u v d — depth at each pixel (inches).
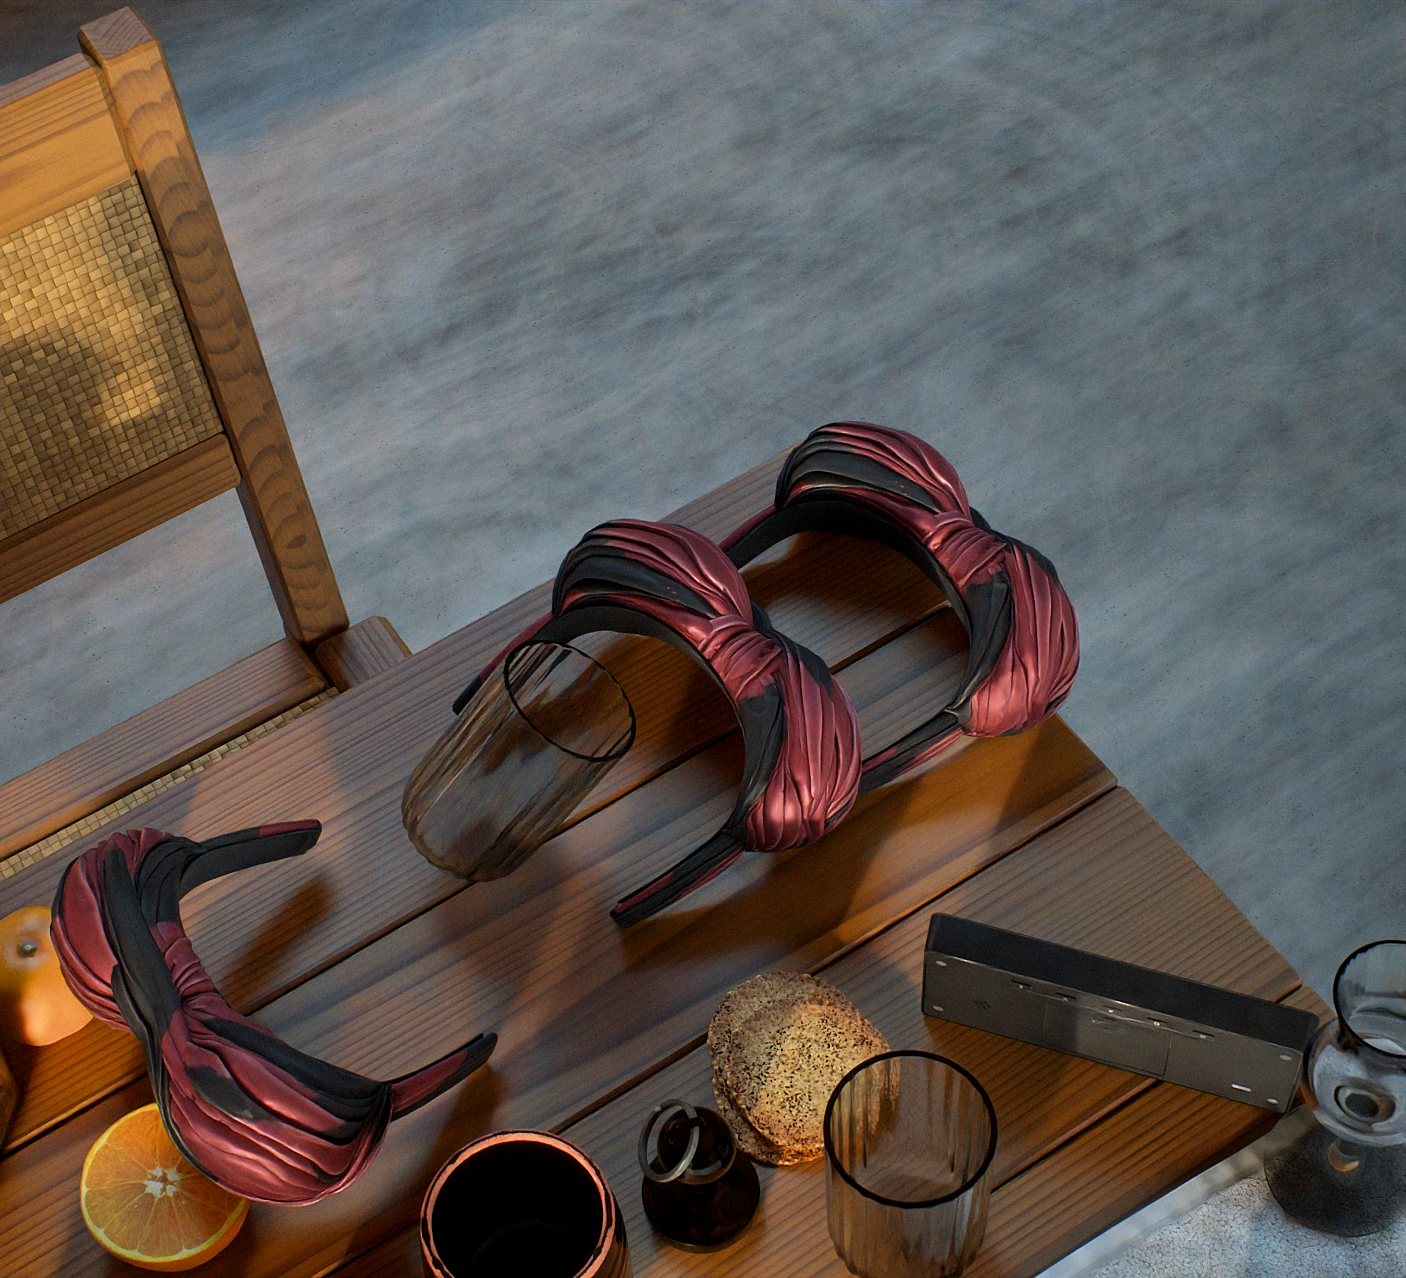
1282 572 87.78
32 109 53.58
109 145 54.98
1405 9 102.63
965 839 48.31
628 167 99.57
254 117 101.92
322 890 48.27
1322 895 80.90
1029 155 99.05
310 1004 46.97
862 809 48.76
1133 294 94.95
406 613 88.33
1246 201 97.27
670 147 100.07
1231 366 92.87
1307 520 88.95
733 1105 45.42
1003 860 48.04
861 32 103.17
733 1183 44.20
